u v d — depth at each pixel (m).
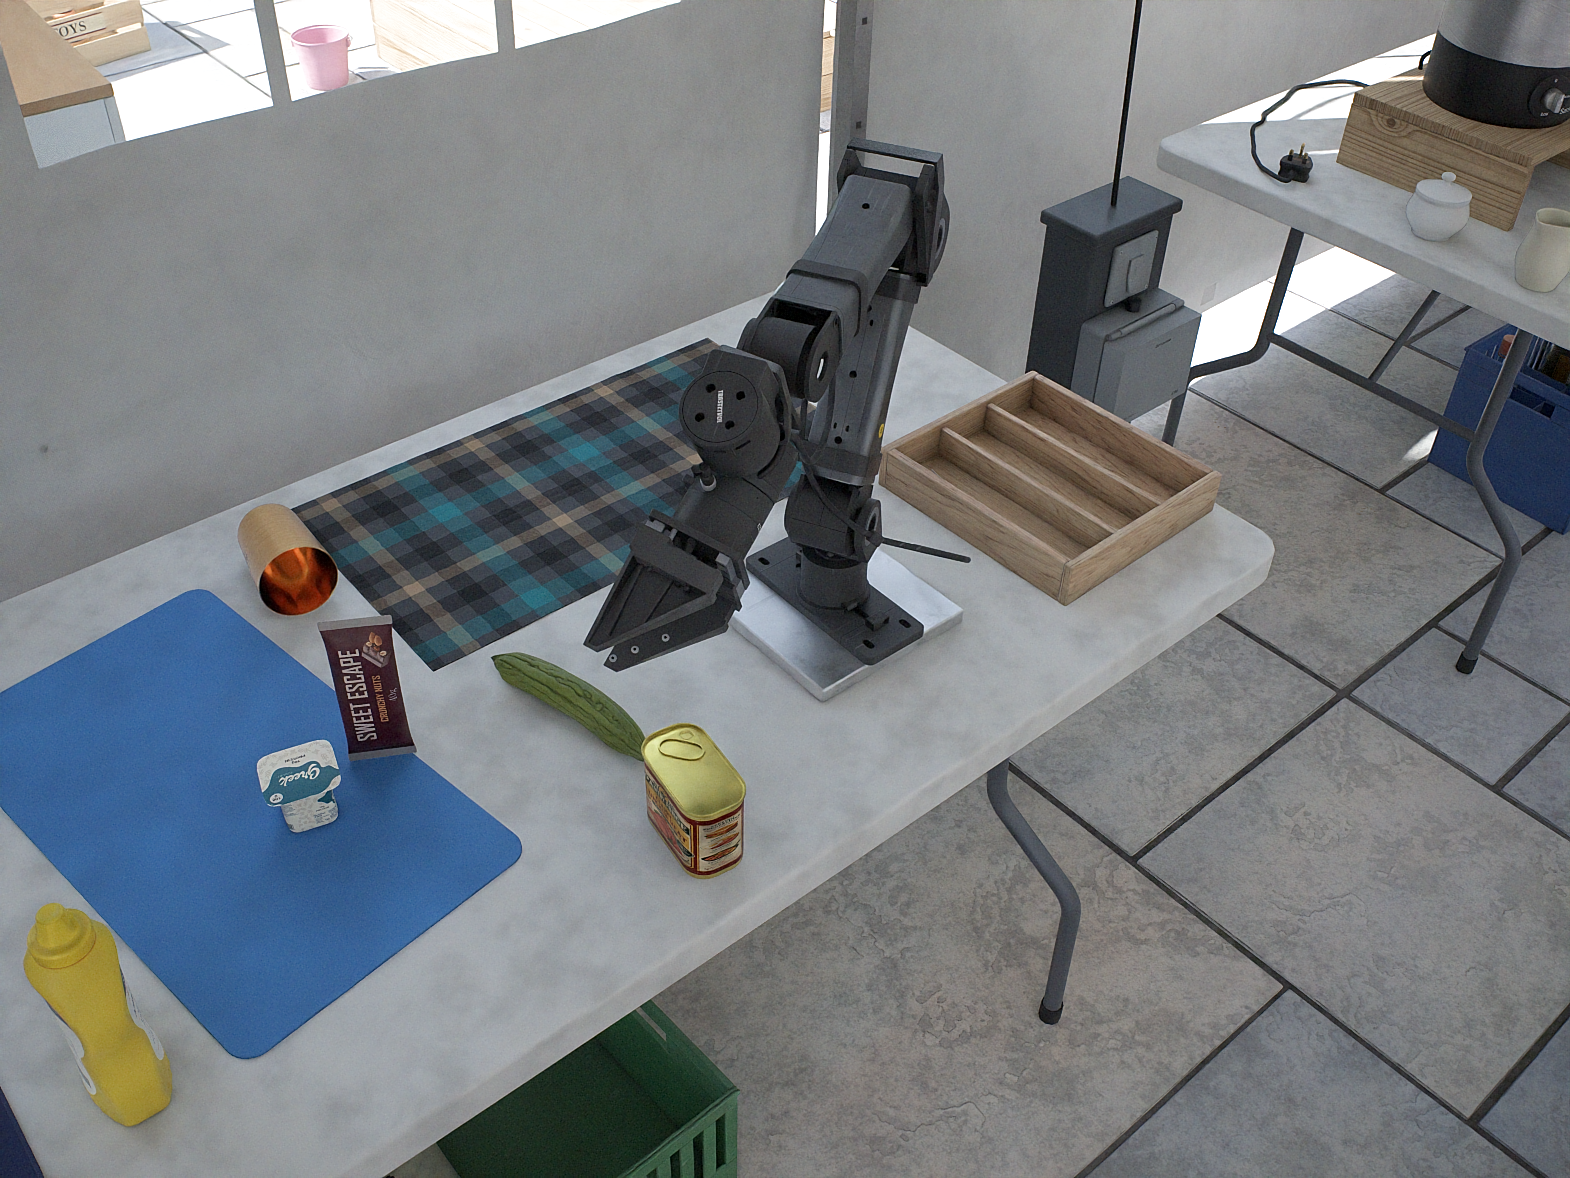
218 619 1.428
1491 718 2.431
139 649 1.392
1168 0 2.541
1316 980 2.027
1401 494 2.912
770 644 1.397
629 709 1.350
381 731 1.263
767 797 1.272
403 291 1.838
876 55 2.158
